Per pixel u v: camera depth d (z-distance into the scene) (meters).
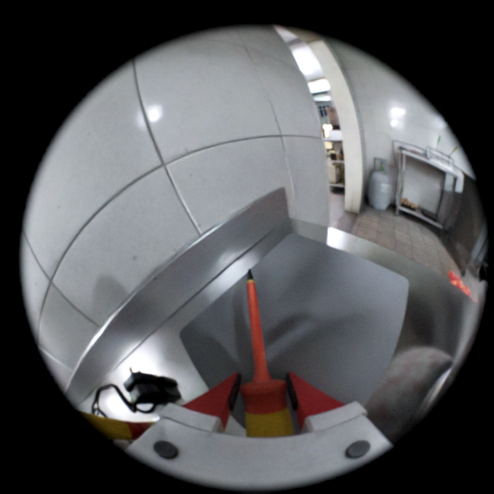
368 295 0.097
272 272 0.155
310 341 0.090
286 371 0.077
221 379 0.081
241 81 0.076
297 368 0.077
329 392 0.054
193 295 0.161
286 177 0.220
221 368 0.089
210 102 0.082
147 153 0.076
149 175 0.089
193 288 0.157
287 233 0.205
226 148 0.130
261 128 0.143
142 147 0.069
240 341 0.105
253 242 0.201
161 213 0.115
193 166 0.116
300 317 0.108
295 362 0.081
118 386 0.058
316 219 0.366
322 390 0.057
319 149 0.260
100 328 0.074
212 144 0.116
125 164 0.066
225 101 0.090
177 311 0.148
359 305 0.095
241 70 0.060
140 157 0.074
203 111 0.085
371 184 1.030
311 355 0.081
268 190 0.203
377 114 0.451
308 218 0.328
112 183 0.064
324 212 0.396
